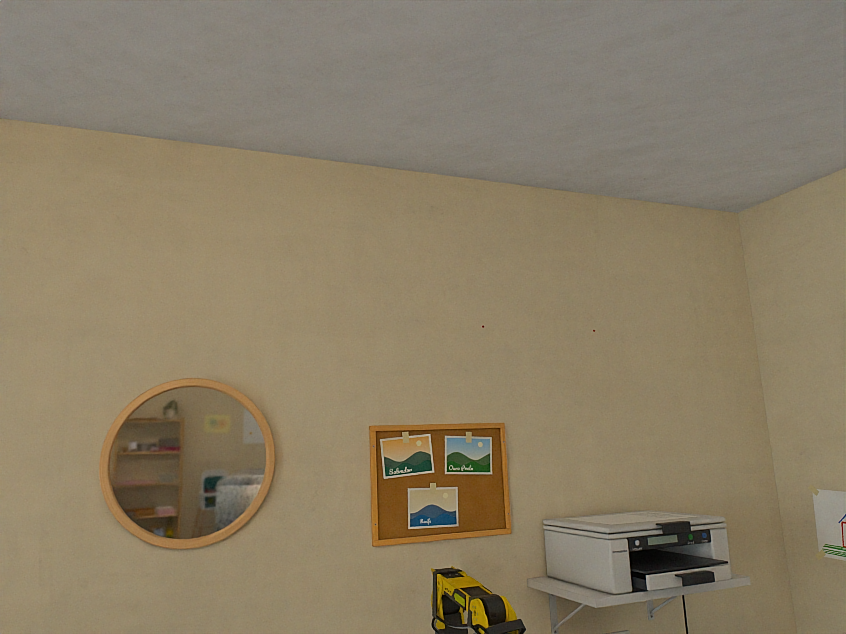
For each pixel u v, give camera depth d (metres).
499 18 1.340
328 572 1.717
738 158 2.051
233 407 1.687
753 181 2.239
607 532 1.685
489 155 1.961
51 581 1.491
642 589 1.693
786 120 1.818
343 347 1.853
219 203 1.804
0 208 1.603
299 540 1.706
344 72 1.507
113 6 1.259
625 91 1.636
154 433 1.609
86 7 1.259
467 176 2.104
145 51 1.401
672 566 1.696
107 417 1.598
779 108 1.751
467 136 1.837
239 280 1.782
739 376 2.378
